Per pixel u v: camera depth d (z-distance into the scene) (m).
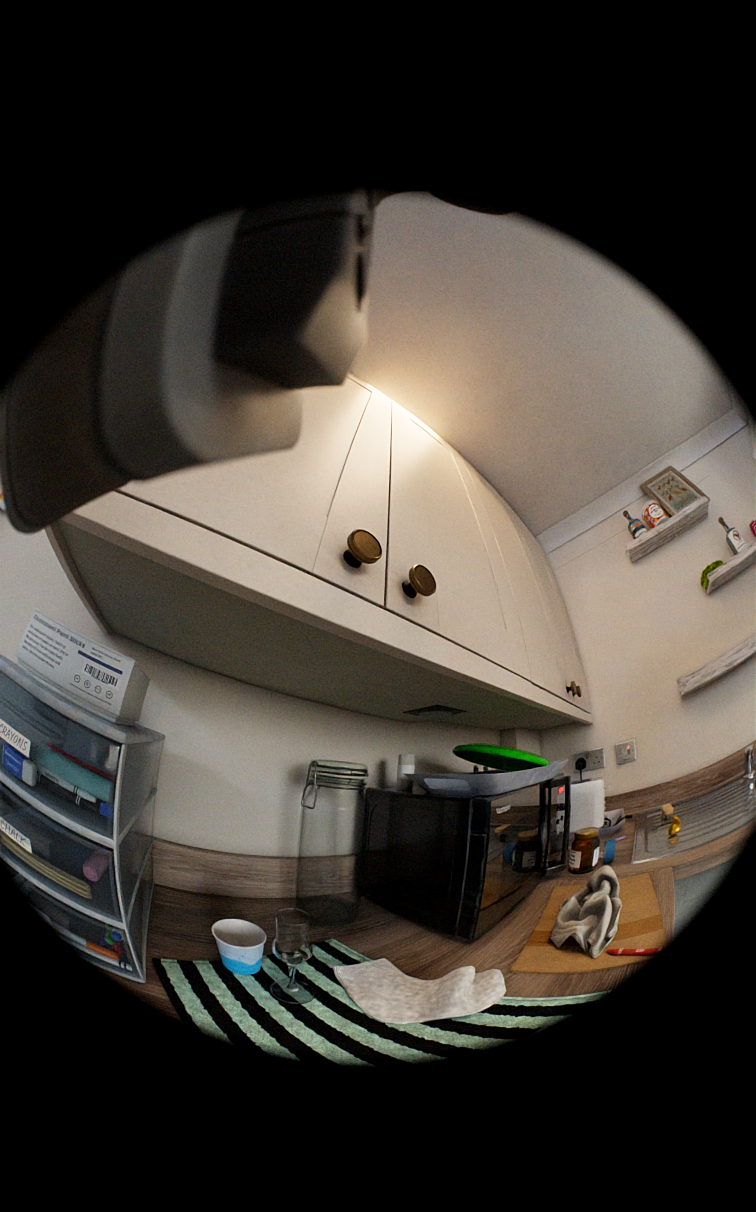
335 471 0.315
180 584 0.200
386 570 0.291
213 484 0.193
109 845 0.077
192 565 0.162
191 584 0.200
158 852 0.221
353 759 0.533
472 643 0.339
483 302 0.338
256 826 0.360
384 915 0.270
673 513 0.523
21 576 0.188
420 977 0.102
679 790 0.313
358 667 0.332
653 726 0.535
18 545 0.178
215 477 0.196
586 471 0.821
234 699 0.440
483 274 0.225
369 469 0.364
